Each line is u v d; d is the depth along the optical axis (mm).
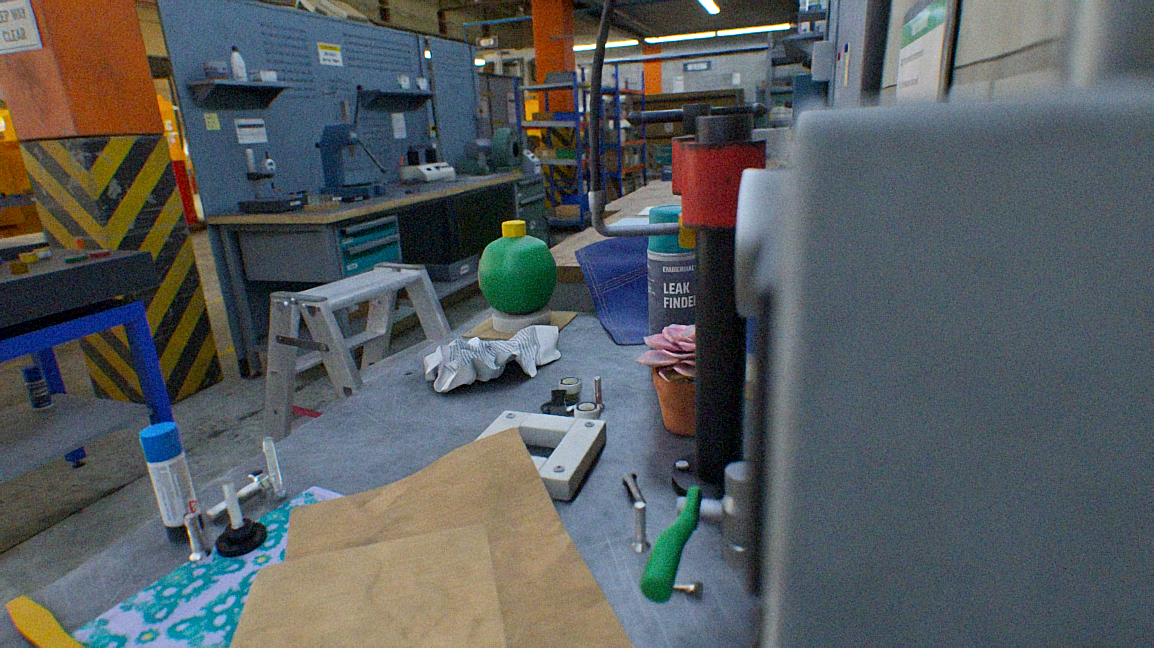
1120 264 76
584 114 6801
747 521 128
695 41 12662
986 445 88
